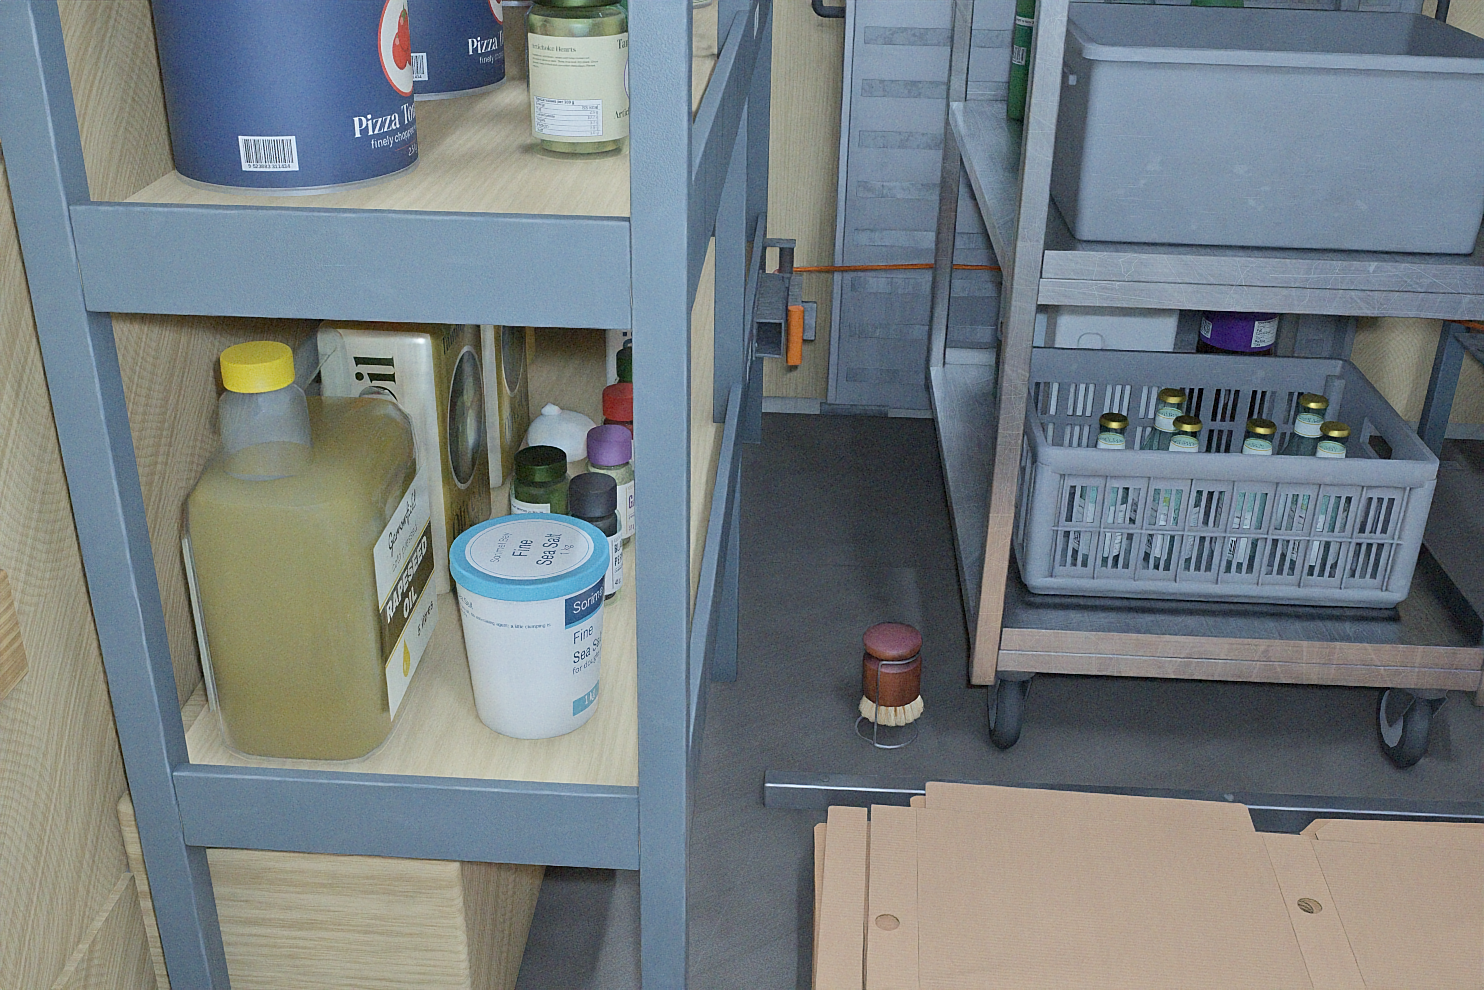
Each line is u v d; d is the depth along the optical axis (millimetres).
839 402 2395
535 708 1023
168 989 1086
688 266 788
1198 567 1591
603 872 1394
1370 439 2345
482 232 779
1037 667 1462
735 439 1422
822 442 2297
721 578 1264
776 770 1541
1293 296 1282
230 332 1193
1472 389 2359
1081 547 1528
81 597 960
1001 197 1534
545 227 776
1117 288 1288
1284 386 1736
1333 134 1334
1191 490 1487
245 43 881
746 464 2219
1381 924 1250
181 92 912
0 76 755
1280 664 1445
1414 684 1446
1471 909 1268
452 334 1162
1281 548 1639
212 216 783
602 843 953
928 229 2262
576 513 1169
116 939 1013
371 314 802
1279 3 2089
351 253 788
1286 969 1201
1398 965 1207
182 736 964
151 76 1023
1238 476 1476
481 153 1031
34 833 910
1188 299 1289
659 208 767
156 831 969
